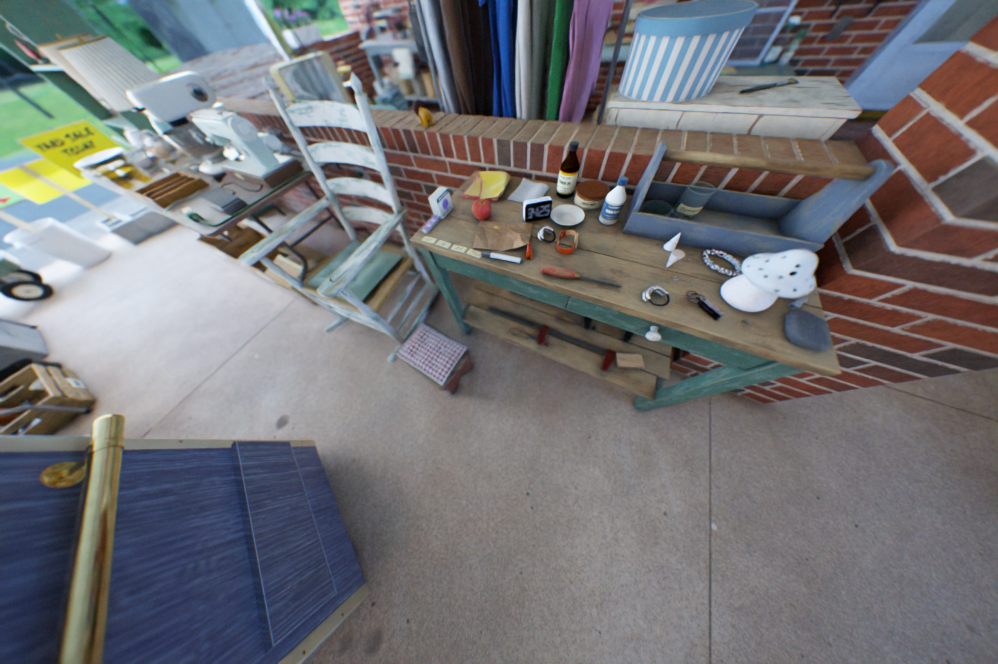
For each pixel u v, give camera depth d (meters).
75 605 0.335
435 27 0.849
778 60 2.109
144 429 1.243
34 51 1.556
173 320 1.672
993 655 0.645
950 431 0.918
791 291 0.410
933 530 0.781
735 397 1.056
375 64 3.281
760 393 0.980
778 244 0.520
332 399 1.234
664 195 0.688
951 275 0.442
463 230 0.742
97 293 1.931
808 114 0.613
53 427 1.270
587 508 0.896
